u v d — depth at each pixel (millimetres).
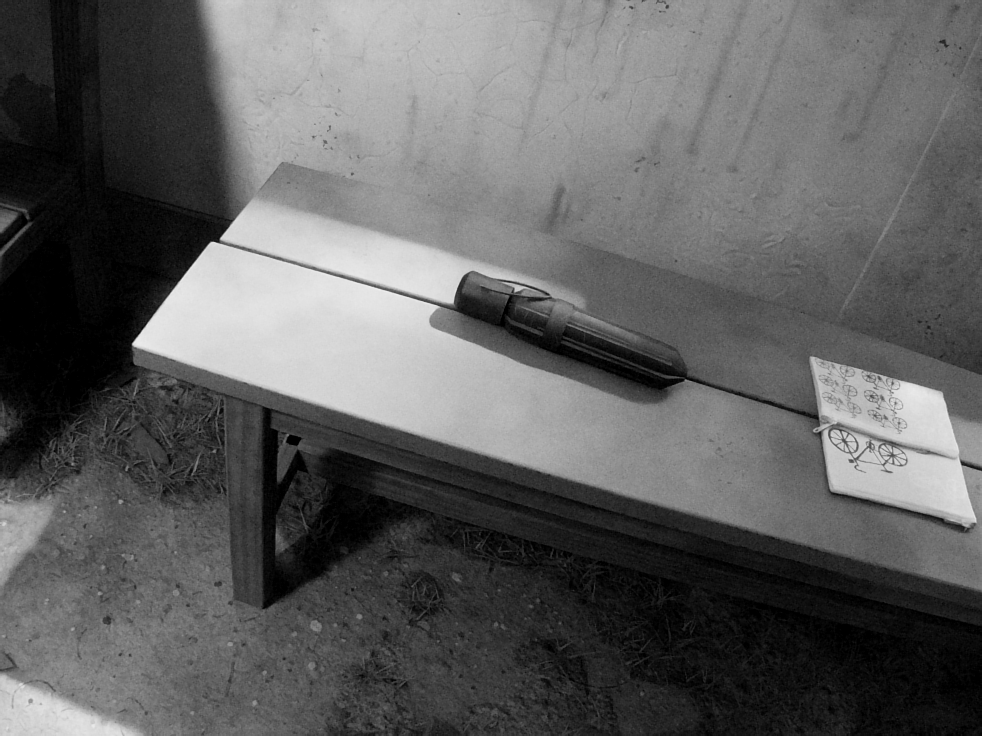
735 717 1127
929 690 1197
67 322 1412
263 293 894
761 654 1196
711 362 950
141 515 1180
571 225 1293
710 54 1075
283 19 1165
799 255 1237
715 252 1267
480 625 1167
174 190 1402
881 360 1019
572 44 1109
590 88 1145
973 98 1012
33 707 944
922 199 1126
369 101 1227
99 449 1244
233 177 1362
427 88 1196
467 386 855
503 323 906
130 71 1266
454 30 1130
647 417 871
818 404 928
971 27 955
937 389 1002
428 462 864
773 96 1091
